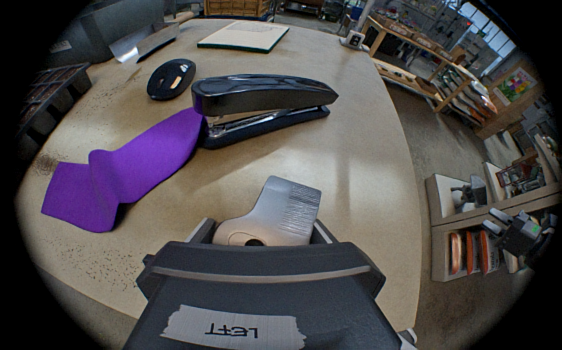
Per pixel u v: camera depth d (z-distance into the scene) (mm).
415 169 1286
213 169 175
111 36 210
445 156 1472
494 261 546
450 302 779
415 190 206
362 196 189
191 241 94
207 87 126
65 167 131
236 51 292
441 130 1687
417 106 1799
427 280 862
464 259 748
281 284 58
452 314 726
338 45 392
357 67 337
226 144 184
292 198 148
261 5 1026
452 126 1830
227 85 133
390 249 164
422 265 913
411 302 135
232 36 306
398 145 238
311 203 149
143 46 225
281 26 379
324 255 75
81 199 124
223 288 53
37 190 109
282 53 309
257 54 294
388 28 1066
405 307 132
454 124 1879
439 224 992
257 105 158
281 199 145
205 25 365
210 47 289
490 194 663
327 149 209
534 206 387
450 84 1660
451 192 1106
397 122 265
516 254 171
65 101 157
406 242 171
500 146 2169
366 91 291
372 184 198
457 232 945
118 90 205
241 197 167
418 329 675
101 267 103
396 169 216
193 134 176
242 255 72
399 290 142
